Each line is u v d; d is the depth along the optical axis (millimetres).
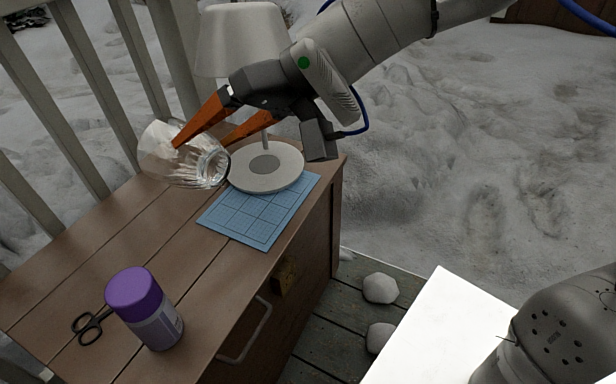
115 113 786
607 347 316
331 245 1006
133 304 421
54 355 522
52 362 514
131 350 521
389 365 607
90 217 730
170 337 505
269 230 674
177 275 614
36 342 538
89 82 735
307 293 938
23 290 608
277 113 418
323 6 330
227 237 671
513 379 441
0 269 665
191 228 693
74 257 655
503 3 283
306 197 740
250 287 588
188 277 609
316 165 816
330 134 339
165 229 694
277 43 560
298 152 827
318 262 946
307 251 824
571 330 335
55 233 742
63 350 526
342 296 1121
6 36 568
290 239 660
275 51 557
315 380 943
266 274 606
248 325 630
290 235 666
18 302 591
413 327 654
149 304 441
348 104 305
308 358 986
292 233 670
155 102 883
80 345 531
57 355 522
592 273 375
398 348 628
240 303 568
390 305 1090
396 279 1156
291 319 873
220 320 548
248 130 438
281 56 341
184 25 853
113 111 780
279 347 851
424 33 304
